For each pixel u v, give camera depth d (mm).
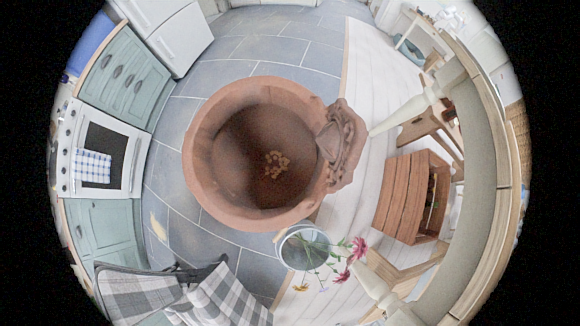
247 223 250
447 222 631
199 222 670
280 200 507
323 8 1041
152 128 730
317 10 1015
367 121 760
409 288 196
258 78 282
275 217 254
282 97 322
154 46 314
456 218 622
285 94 304
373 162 724
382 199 652
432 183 495
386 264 429
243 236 663
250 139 590
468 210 70
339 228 672
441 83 162
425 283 182
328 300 582
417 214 355
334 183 222
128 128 423
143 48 242
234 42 874
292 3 1013
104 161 207
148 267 519
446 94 168
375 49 890
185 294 230
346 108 177
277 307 572
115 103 238
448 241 492
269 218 256
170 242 630
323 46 859
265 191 579
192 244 641
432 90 223
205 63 839
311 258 520
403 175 523
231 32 912
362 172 716
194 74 823
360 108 772
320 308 566
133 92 369
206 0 666
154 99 609
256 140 613
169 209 671
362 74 818
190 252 630
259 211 319
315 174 319
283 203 477
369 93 792
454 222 616
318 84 793
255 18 959
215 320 180
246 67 816
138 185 602
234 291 438
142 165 642
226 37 897
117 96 234
